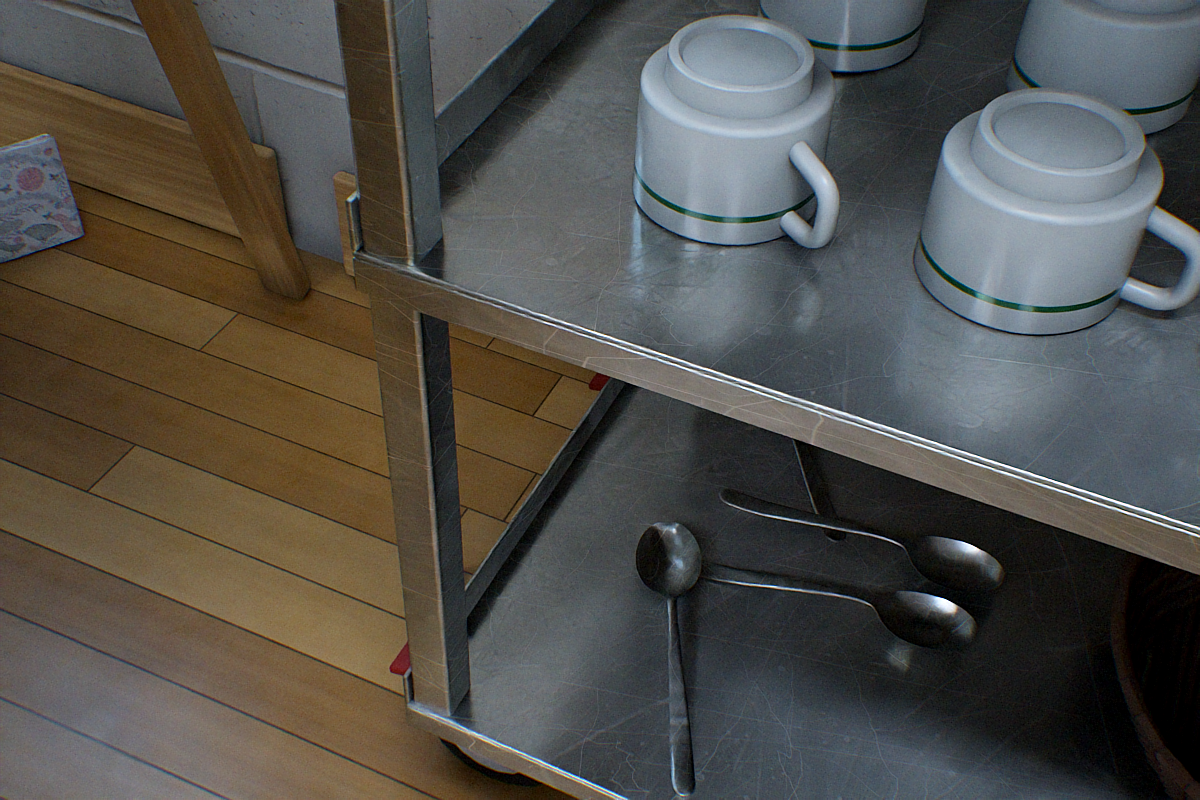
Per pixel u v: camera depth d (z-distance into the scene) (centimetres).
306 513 109.1
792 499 91.8
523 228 58.5
